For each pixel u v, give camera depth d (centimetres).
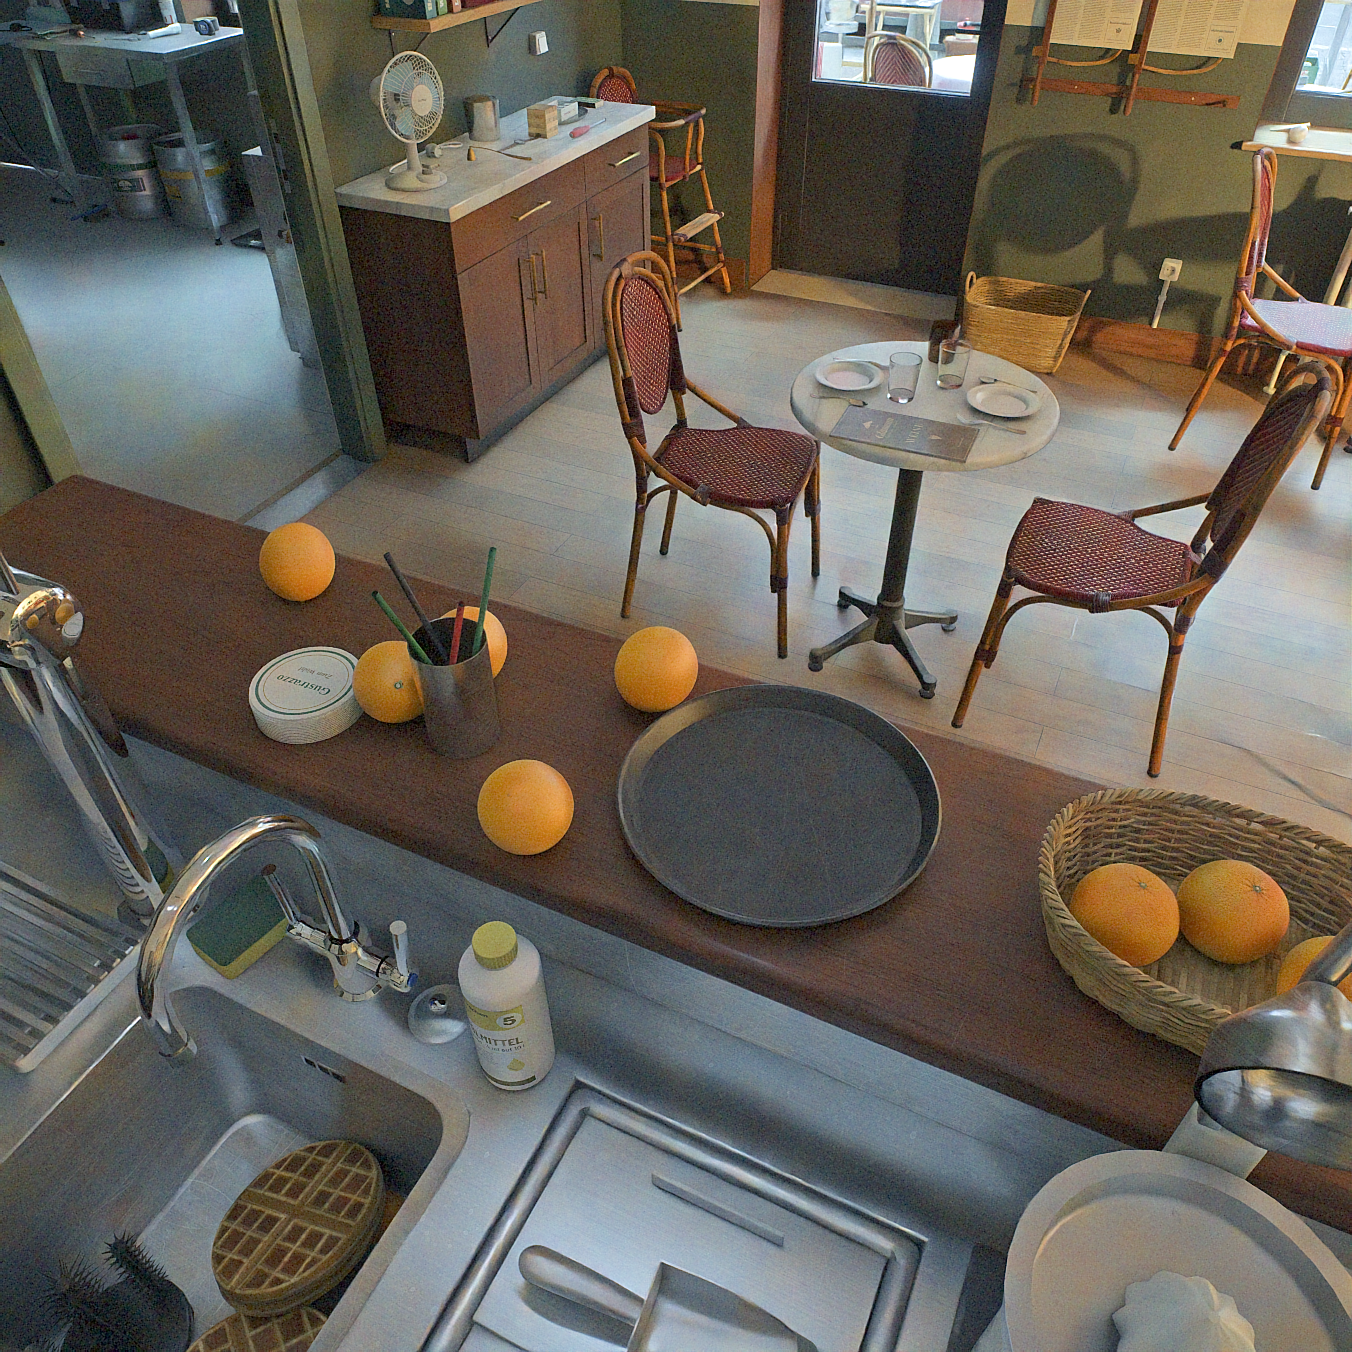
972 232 423.7
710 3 414.9
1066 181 397.6
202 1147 114.8
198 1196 112.5
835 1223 86.9
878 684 273.2
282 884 99.1
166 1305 102.7
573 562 316.3
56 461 253.1
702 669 106.3
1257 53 349.1
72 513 129.8
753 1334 80.2
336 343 334.2
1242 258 317.7
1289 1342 58.0
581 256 378.7
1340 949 50.7
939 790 93.5
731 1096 95.0
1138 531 244.5
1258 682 272.6
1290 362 399.8
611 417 386.6
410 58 300.6
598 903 84.8
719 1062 97.5
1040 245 415.3
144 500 132.0
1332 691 269.7
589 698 103.1
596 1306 78.8
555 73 403.1
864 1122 93.1
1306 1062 47.0
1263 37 345.8
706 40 424.0
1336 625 290.4
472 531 329.6
